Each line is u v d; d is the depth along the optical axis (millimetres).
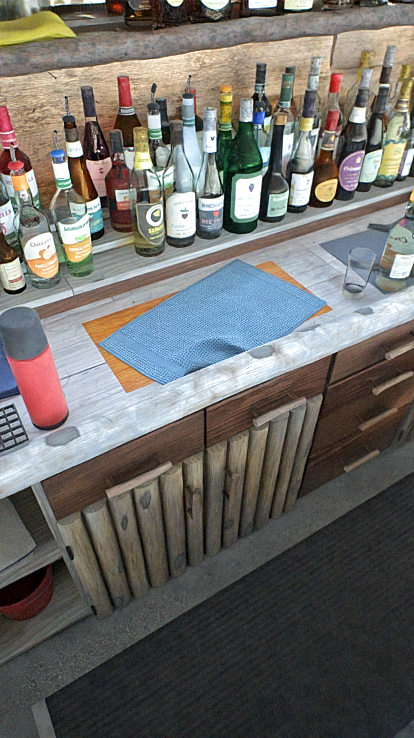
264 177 1415
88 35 1106
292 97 1656
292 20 1214
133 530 1281
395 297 1235
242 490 1525
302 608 1636
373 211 1663
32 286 1233
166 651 1539
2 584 1239
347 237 1543
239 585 1687
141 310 1268
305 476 1712
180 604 1645
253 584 1690
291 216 1513
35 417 957
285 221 1489
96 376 1097
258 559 1758
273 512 1743
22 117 1261
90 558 1256
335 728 1401
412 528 1844
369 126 1508
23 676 1491
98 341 1180
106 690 1463
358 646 1554
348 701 1449
